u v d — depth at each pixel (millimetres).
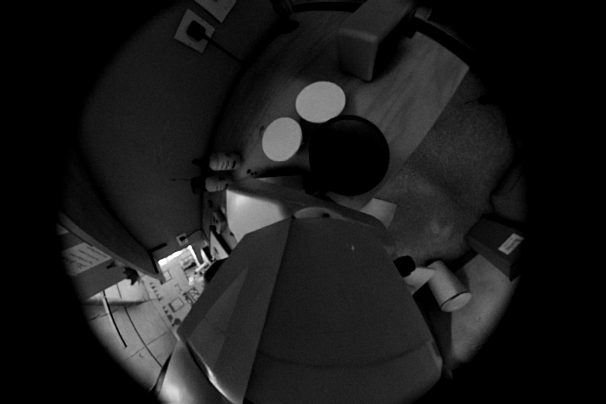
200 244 1101
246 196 76
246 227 87
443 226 449
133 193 159
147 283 1543
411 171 557
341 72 123
